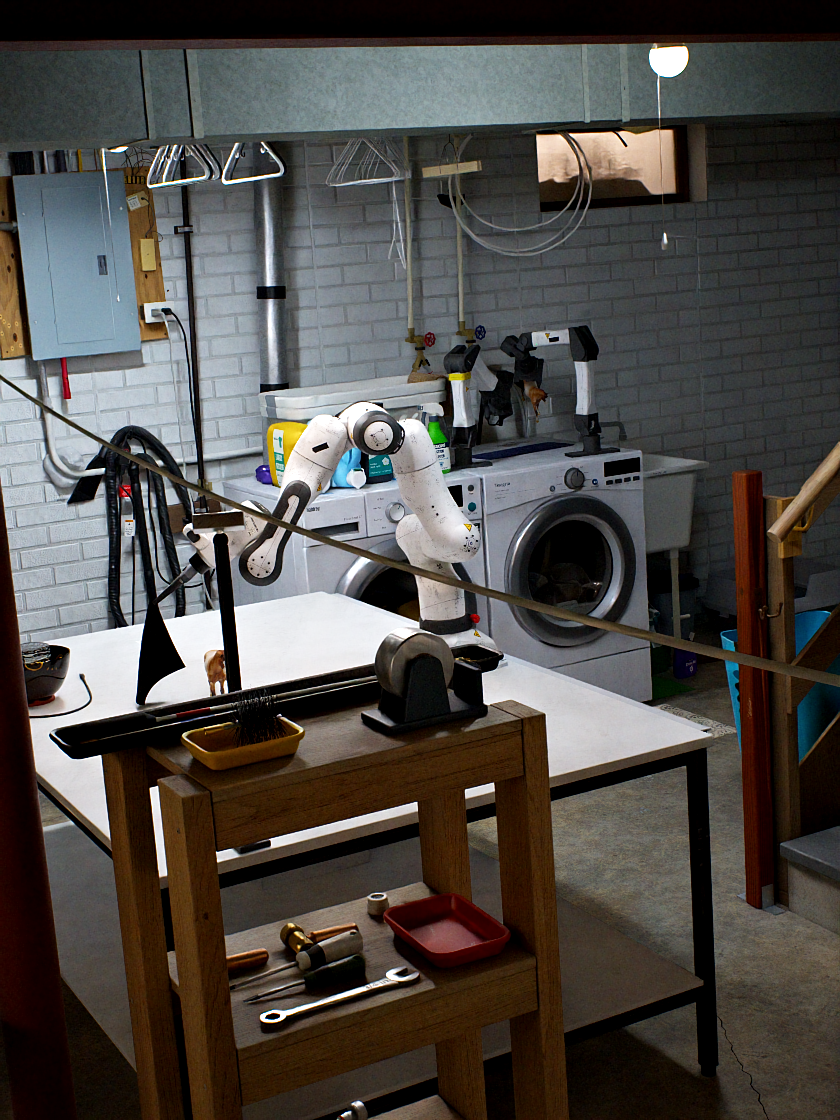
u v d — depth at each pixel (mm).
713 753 5593
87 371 5866
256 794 1996
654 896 4450
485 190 6530
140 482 6012
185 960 2033
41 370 5710
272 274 6008
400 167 6339
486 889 4006
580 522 6363
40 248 5610
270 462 5698
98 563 5978
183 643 4470
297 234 6173
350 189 6251
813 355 7451
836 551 7680
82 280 5691
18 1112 2312
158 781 2020
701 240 7066
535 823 2198
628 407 7003
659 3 2587
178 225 5948
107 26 2179
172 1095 2264
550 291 6738
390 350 6426
